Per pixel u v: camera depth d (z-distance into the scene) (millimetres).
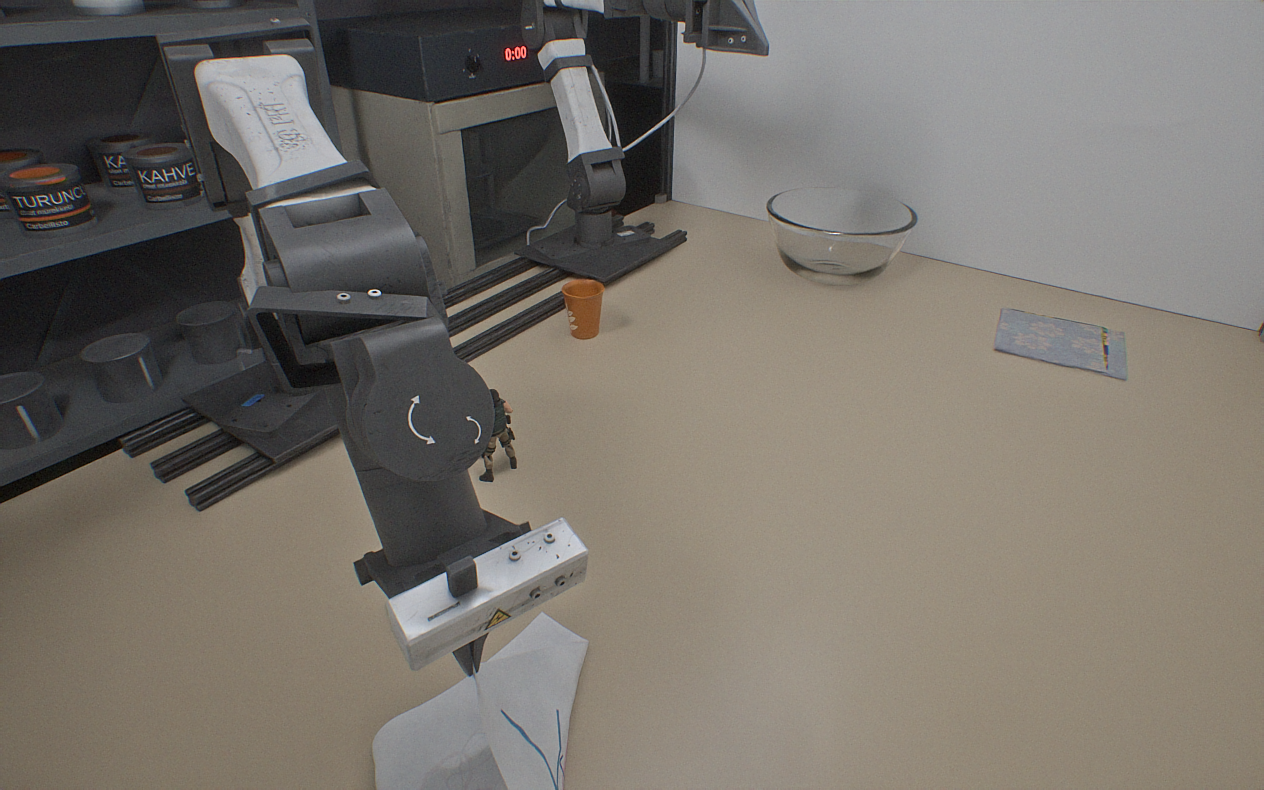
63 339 1702
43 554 660
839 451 792
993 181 1157
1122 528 688
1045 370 941
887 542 673
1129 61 992
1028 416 850
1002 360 963
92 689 541
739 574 639
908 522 695
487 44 1699
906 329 1039
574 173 1159
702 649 572
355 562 413
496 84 1760
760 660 563
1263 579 635
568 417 848
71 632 586
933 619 596
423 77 1594
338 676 550
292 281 342
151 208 1473
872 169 1265
